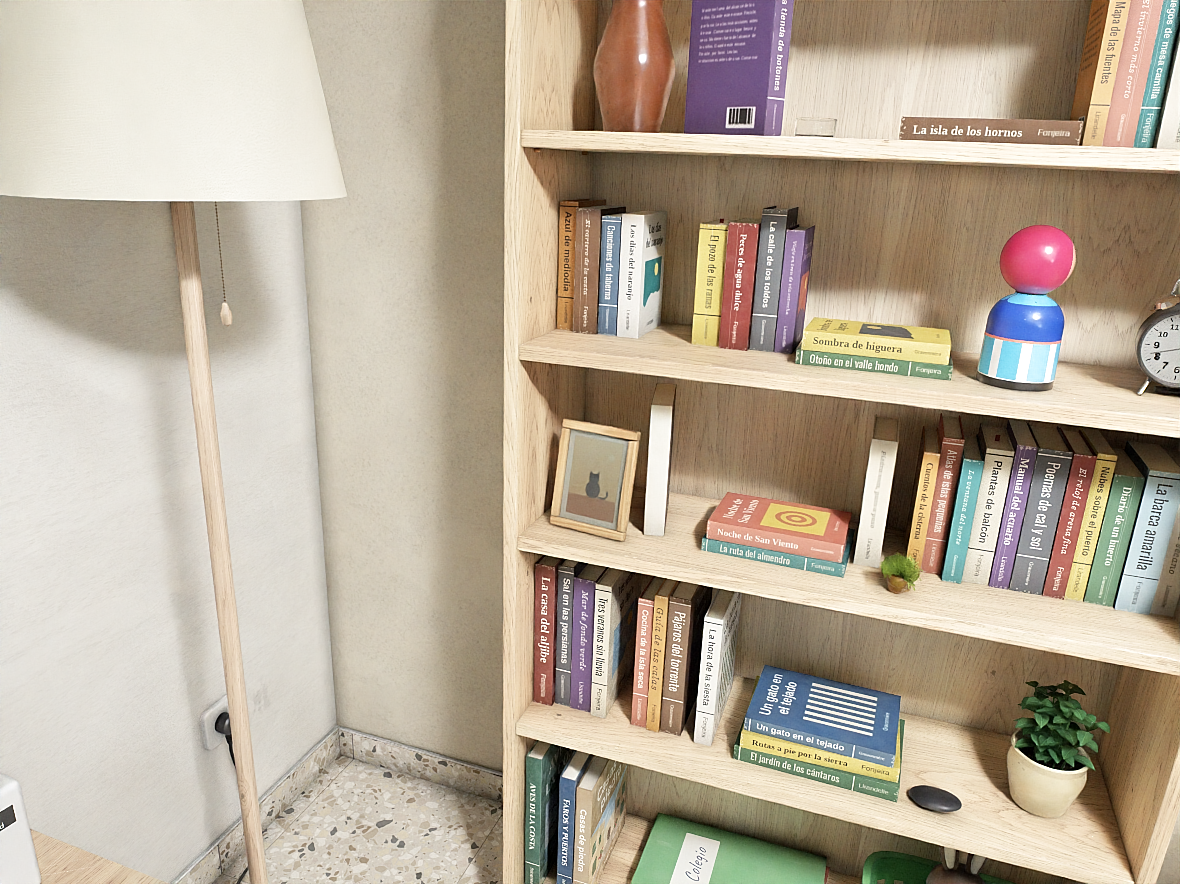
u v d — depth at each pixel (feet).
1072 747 4.029
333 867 5.581
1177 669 3.430
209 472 3.803
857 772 4.245
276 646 5.774
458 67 4.782
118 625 4.490
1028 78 3.823
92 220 4.014
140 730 4.731
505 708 4.657
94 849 4.533
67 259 3.921
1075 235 3.936
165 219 4.415
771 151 3.397
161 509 4.661
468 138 4.882
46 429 3.941
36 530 3.963
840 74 4.078
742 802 5.454
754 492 4.830
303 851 5.699
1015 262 3.405
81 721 4.347
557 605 4.669
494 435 5.384
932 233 4.140
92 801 4.479
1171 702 3.657
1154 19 3.167
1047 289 3.419
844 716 4.430
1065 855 3.885
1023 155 3.105
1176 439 4.032
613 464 4.316
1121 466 3.769
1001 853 3.922
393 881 5.491
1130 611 3.789
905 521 4.585
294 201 5.329
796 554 4.087
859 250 4.276
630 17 3.760
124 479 4.400
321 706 6.378
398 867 5.602
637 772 5.667
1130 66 3.234
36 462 3.916
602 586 4.507
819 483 4.687
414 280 5.263
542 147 3.714
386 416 5.622
